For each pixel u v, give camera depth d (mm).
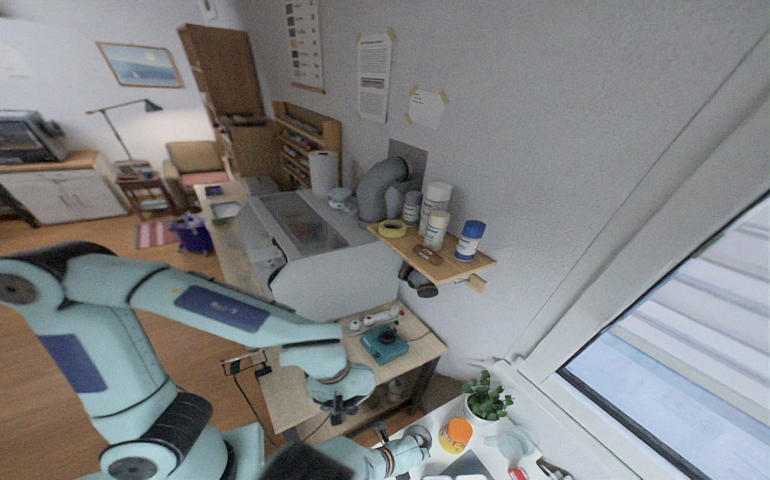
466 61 675
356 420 1357
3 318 2048
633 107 461
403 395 1471
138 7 2796
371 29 915
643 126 458
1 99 2782
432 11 709
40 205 2924
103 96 3043
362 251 997
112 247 2814
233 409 1588
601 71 479
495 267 814
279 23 1489
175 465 505
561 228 619
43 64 2759
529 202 660
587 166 539
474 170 761
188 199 3337
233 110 2221
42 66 2763
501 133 661
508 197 702
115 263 397
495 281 832
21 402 1591
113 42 2855
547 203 626
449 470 844
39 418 1529
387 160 953
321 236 1590
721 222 380
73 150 3201
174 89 3249
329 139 1311
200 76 2585
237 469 630
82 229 3063
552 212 623
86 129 3141
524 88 586
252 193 1852
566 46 508
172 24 2951
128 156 3440
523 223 692
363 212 1041
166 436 497
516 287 775
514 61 586
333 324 433
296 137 1723
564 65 518
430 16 718
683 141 432
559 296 681
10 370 1737
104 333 428
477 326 969
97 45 2813
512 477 833
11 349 1850
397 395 1388
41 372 1730
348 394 490
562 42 511
